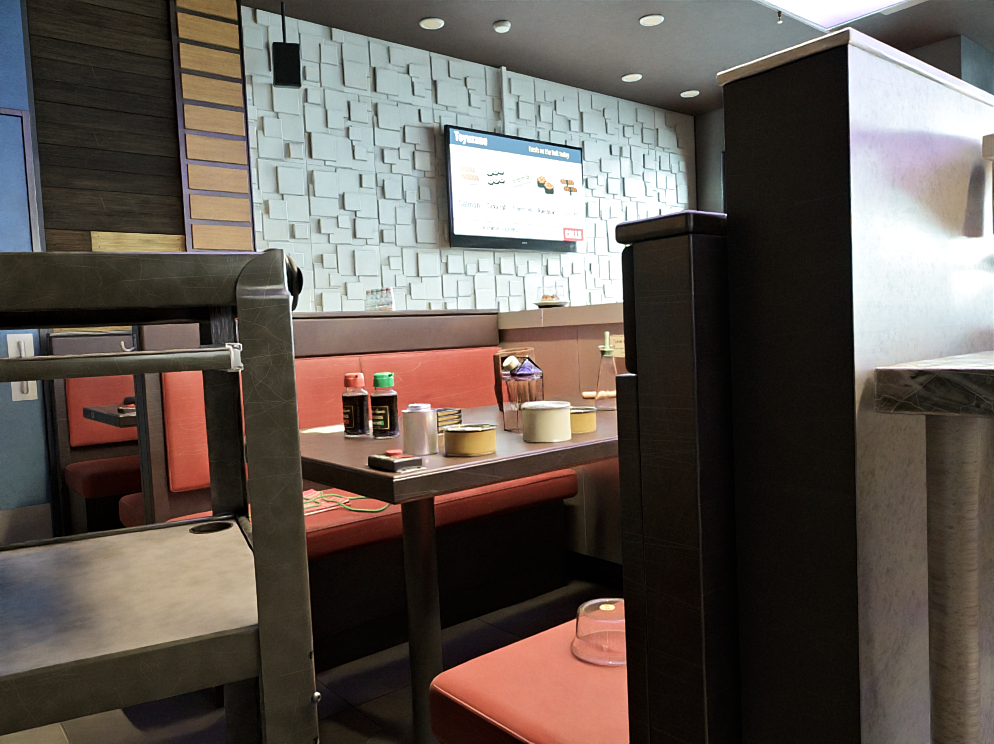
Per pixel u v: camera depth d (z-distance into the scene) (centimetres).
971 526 61.8
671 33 518.0
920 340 71.0
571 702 100.9
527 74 586.5
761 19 501.3
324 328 256.8
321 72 476.7
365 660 224.1
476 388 294.5
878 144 64.8
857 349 62.8
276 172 458.5
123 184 374.2
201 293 72.5
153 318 121.6
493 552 258.4
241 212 409.8
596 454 150.8
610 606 118.8
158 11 383.3
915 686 71.3
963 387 58.2
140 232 379.0
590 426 161.4
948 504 62.0
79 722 194.7
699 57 567.1
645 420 74.1
